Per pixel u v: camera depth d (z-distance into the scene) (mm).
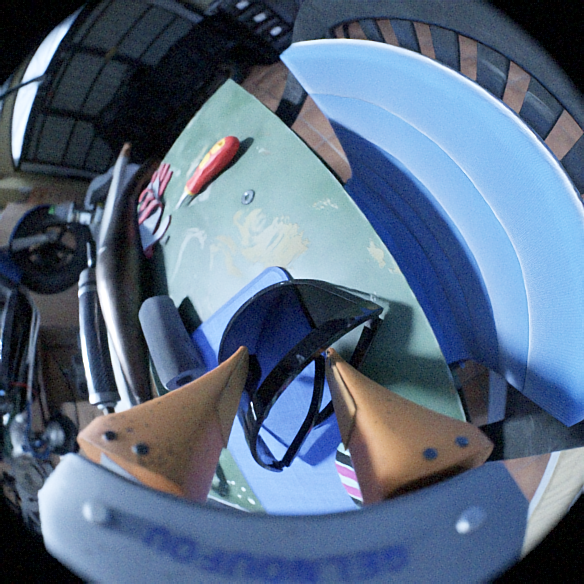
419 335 120
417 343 121
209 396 72
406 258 350
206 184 255
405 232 334
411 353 122
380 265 136
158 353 203
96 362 251
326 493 141
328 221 158
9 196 738
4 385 149
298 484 158
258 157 203
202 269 245
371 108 161
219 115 263
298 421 162
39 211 460
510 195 77
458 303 248
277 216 185
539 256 67
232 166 227
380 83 116
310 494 150
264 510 187
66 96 626
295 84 212
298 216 173
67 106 742
